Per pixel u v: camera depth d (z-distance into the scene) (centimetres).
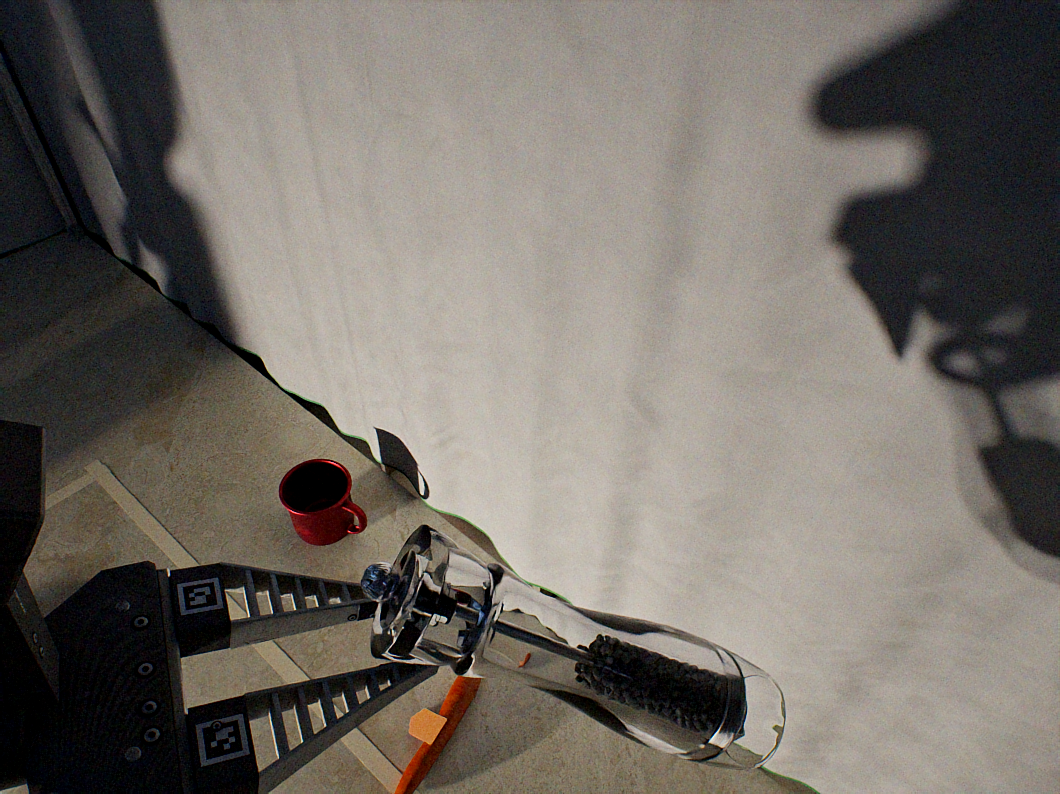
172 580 35.9
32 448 24.2
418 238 72.9
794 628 65.5
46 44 111.9
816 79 40.0
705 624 76.8
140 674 31.7
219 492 105.4
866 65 38.4
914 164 39.8
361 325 91.2
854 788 75.0
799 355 51.1
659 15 44.1
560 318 65.2
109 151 115.2
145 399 117.3
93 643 32.3
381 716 84.7
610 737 83.6
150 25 88.2
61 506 103.2
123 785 28.3
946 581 52.7
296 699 33.8
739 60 42.9
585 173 54.9
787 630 66.4
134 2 87.2
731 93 44.3
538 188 57.9
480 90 58.0
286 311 105.1
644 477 70.0
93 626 32.9
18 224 140.8
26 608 27.2
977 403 43.7
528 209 59.9
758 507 62.2
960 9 34.8
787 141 42.9
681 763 81.9
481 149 61.5
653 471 68.8
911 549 52.5
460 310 76.3
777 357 52.1
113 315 130.8
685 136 47.3
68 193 187.9
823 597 60.9
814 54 39.4
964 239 39.6
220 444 111.4
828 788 78.1
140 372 121.3
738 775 81.1
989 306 40.4
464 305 75.4
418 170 67.6
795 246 46.4
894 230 42.4
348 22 63.7
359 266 84.6
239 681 87.1
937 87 37.1
